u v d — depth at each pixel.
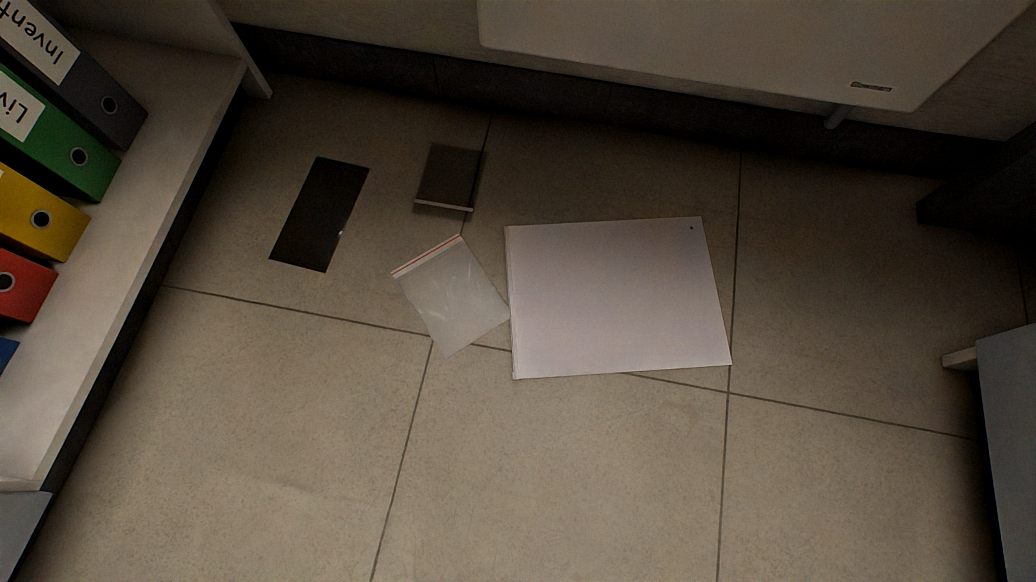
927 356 0.787
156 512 0.702
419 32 0.815
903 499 0.717
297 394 0.758
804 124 0.834
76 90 0.691
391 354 0.780
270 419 0.745
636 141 0.916
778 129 0.855
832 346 0.791
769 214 0.869
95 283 0.710
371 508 0.706
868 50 0.614
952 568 0.689
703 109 0.846
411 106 0.938
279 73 0.961
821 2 0.571
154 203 0.753
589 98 0.872
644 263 0.830
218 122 0.819
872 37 0.599
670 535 0.698
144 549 0.687
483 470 0.725
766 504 0.713
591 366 0.773
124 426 0.740
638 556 0.689
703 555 0.690
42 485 0.684
